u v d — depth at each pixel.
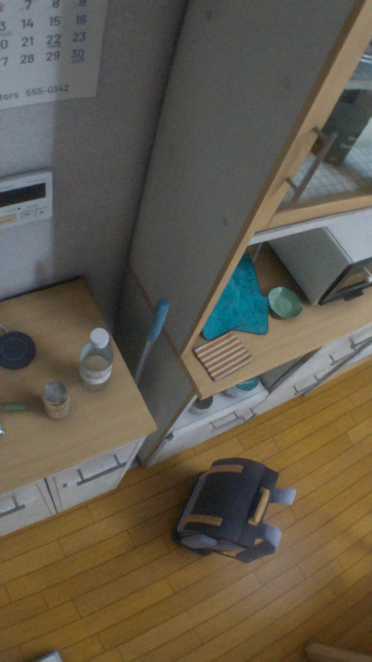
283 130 0.504
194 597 1.522
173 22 0.594
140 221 0.970
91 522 1.582
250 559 1.414
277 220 0.668
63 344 0.986
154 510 1.659
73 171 0.783
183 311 0.923
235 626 1.494
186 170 0.730
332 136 0.479
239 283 1.157
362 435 2.033
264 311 1.125
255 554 1.381
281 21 0.435
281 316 1.120
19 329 0.978
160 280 0.977
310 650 1.443
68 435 0.888
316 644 1.468
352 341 1.251
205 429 1.469
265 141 0.538
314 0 0.386
